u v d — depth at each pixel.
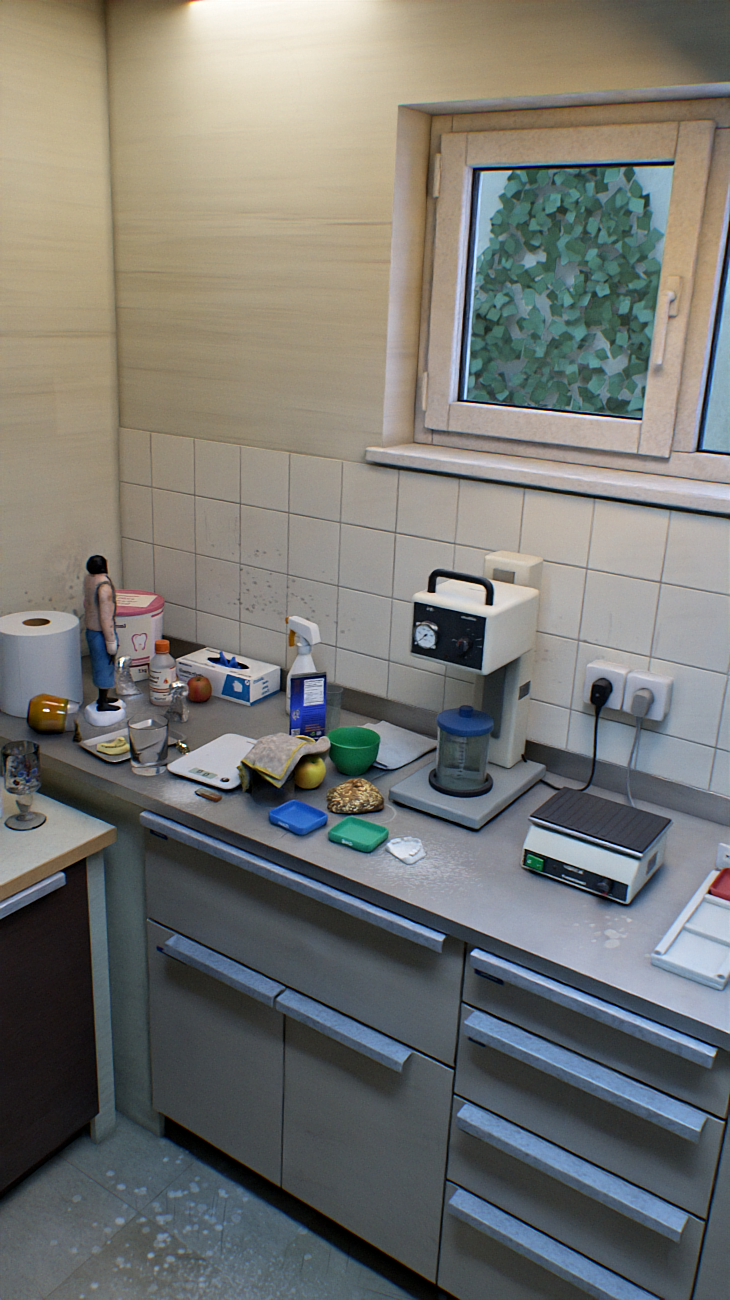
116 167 2.487
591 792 2.121
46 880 1.975
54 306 2.453
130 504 2.738
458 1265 1.885
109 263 2.559
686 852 1.904
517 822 1.986
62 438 2.556
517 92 1.900
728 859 1.809
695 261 1.901
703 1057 1.451
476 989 1.700
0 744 2.271
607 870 1.724
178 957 2.075
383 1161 1.930
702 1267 1.581
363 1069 1.899
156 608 2.575
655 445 2.019
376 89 2.056
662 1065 1.533
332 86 2.109
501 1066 1.710
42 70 2.292
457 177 2.114
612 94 1.844
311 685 2.236
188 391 2.533
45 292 2.424
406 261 2.179
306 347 2.304
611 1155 1.627
